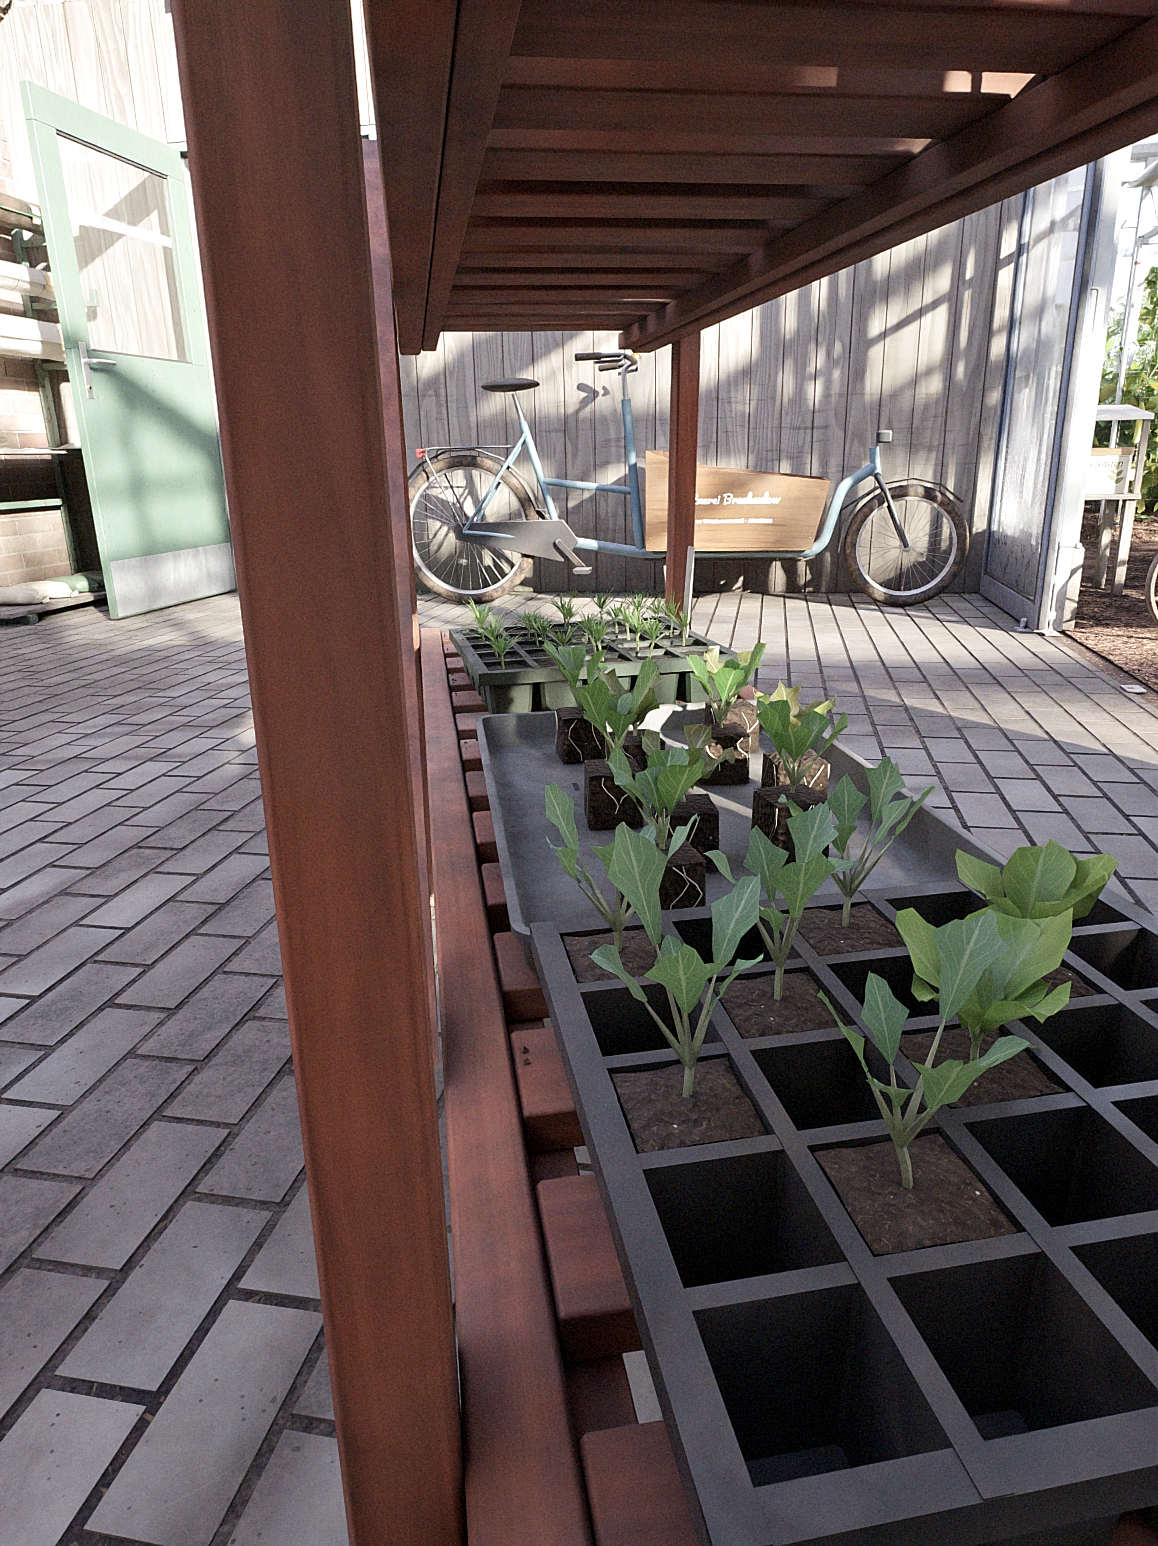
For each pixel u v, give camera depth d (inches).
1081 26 15.70
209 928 58.30
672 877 20.43
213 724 103.25
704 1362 8.88
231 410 7.21
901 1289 9.83
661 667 38.65
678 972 10.84
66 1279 33.40
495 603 182.36
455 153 18.56
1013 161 19.99
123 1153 39.59
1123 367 264.58
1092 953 16.55
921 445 174.49
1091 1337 9.34
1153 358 266.85
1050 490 134.15
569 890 22.93
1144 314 264.75
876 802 17.05
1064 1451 8.04
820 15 15.07
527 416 185.61
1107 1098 12.34
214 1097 42.77
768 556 168.99
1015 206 160.75
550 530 172.95
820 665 124.76
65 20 179.46
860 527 164.49
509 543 175.04
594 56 16.43
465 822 27.44
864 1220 10.51
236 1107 42.08
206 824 74.83
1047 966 12.58
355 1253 9.02
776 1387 9.83
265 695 7.73
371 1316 9.20
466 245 32.17
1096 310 127.09
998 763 84.58
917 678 116.01
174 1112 41.84
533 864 24.43
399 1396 9.46
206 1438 27.88
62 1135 40.56
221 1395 29.15
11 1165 39.06
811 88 18.53
